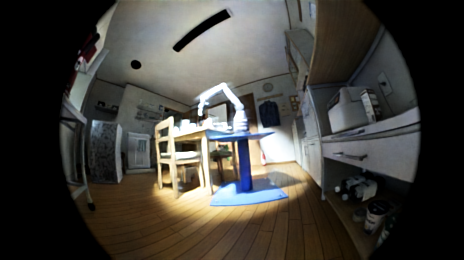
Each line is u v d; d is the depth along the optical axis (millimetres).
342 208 232
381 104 170
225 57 1784
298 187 795
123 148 1405
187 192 890
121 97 1484
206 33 1132
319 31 184
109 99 1107
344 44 181
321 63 361
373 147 105
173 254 146
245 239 302
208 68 2042
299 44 690
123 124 1459
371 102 141
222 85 1128
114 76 977
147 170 1523
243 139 1004
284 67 2122
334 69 374
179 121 3826
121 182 661
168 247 174
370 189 158
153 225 279
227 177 1544
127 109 1564
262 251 215
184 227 354
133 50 790
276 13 776
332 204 304
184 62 1681
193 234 313
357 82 341
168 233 267
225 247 250
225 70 2201
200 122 3439
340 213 212
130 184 721
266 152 2381
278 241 255
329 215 290
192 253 186
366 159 131
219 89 1135
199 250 212
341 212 213
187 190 947
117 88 1302
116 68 842
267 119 2407
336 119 340
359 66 246
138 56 992
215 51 1583
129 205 343
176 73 1937
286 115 2275
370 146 118
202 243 260
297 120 1471
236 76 2477
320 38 215
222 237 318
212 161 4302
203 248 229
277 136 2316
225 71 2237
